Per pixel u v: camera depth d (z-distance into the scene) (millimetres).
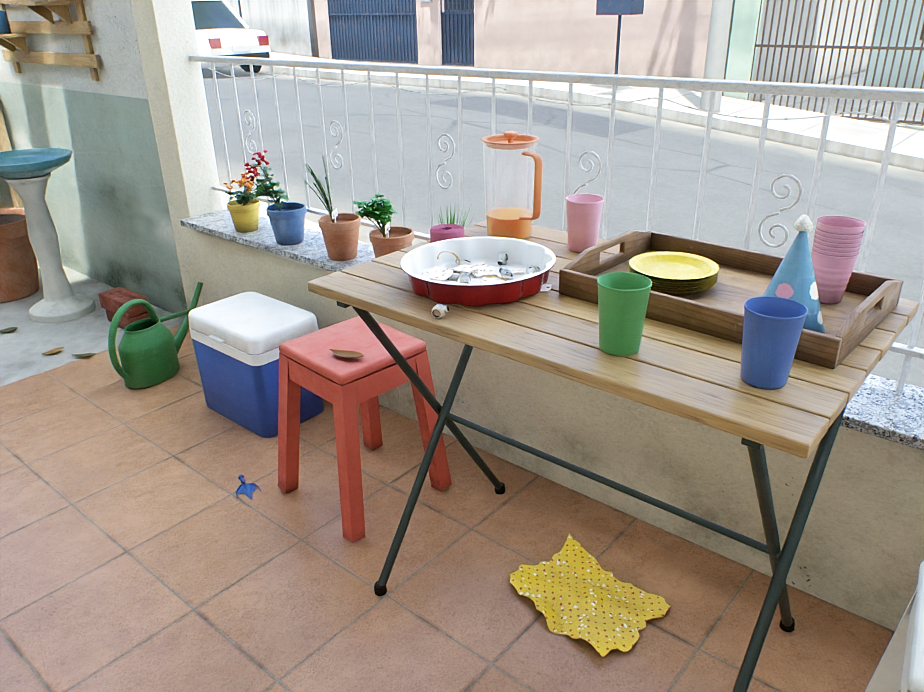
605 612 1597
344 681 1460
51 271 3163
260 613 1627
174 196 2886
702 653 1504
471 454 1848
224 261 2804
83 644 1558
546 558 1769
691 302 1132
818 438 876
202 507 1977
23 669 1502
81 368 2758
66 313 3174
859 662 1476
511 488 2026
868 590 1553
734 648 1514
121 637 1573
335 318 2463
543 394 1968
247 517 1934
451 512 1936
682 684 1437
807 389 968
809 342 1026
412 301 1281
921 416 1411
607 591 1653
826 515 1558
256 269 2678
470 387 2145
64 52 3082
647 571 1722
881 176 1389
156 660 1516
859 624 1565
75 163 3368
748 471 1644
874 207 1413
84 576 1745
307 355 1793
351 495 1788
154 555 1807
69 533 1889
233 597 1673
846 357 1050
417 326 1222
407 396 2350
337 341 1864
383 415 2398
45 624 1611
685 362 1046
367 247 2459
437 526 1885
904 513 1450
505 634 1560
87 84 3044
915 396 1481
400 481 2066
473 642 1542
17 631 1594
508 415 2081
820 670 1461
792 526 1233
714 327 1117
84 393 2577
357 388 1735
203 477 2103
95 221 3436
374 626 1587
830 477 1525
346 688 1445
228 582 1717
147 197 3031
